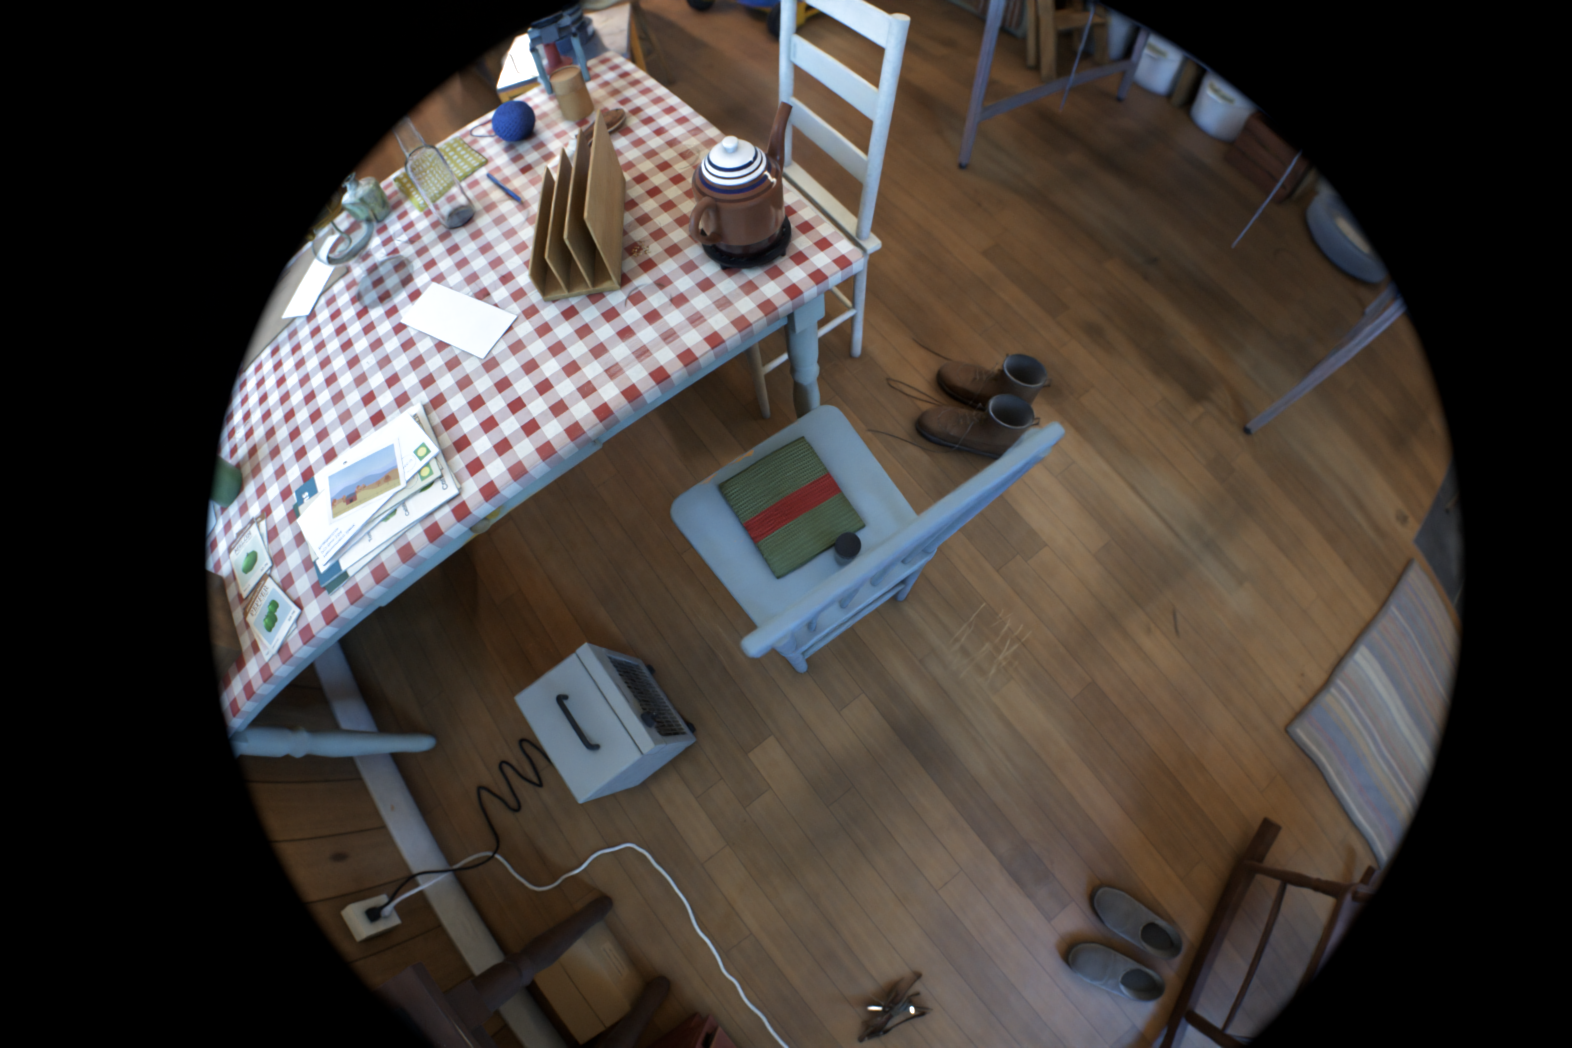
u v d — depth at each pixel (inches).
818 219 34.75
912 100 79.92
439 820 51.71
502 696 55.22
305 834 36.80
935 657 56.52
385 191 36.82
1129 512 60.90
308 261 34.91
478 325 32.49
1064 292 69.16
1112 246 71.66
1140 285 69.79
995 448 59.98
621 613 57.65
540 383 31.37
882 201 73.32
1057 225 72.52
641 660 56.34
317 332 32.94
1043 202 73.73
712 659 56.40
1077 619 57.62
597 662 42.55
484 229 34.96
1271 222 74.52
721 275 33.45
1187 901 49.89
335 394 31.44
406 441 29.48
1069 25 73.67
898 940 49.34
